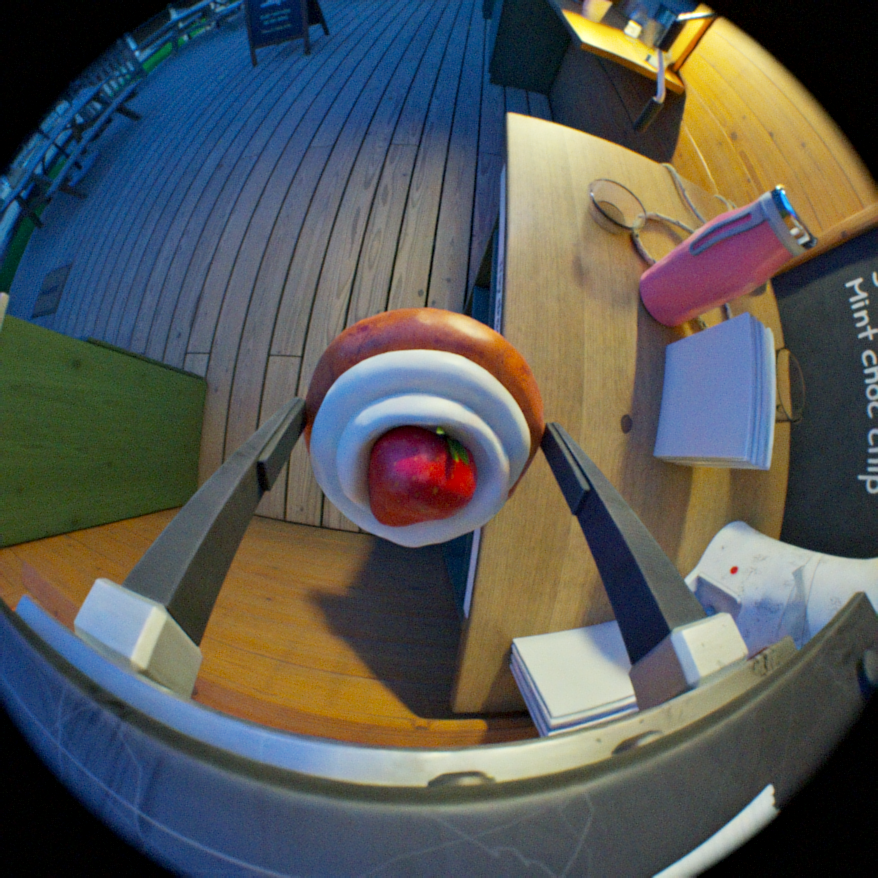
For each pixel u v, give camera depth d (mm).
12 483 297
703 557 304
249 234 1238
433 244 1302
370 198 1268
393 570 893
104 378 624
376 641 517
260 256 1238
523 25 780
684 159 477
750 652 204
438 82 1318
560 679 216
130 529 697
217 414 1213
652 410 308
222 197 1236
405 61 1319
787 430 322
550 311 305
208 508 52
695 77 276
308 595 650
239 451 68
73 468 522
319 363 95
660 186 322
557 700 190
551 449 96
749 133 236
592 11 291
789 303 298
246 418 1219
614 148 321
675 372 290
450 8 1395
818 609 124
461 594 584
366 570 864
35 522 365
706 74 236
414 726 256
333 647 472
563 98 1141
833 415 228
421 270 1267
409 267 1266
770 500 316
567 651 257
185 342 1212
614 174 318
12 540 274
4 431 273
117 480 712
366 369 79
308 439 101
